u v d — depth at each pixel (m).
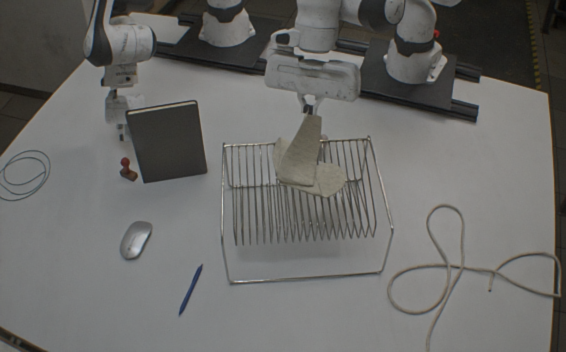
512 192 1.369
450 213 1.323
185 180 1.394
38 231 1.273
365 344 1.087
